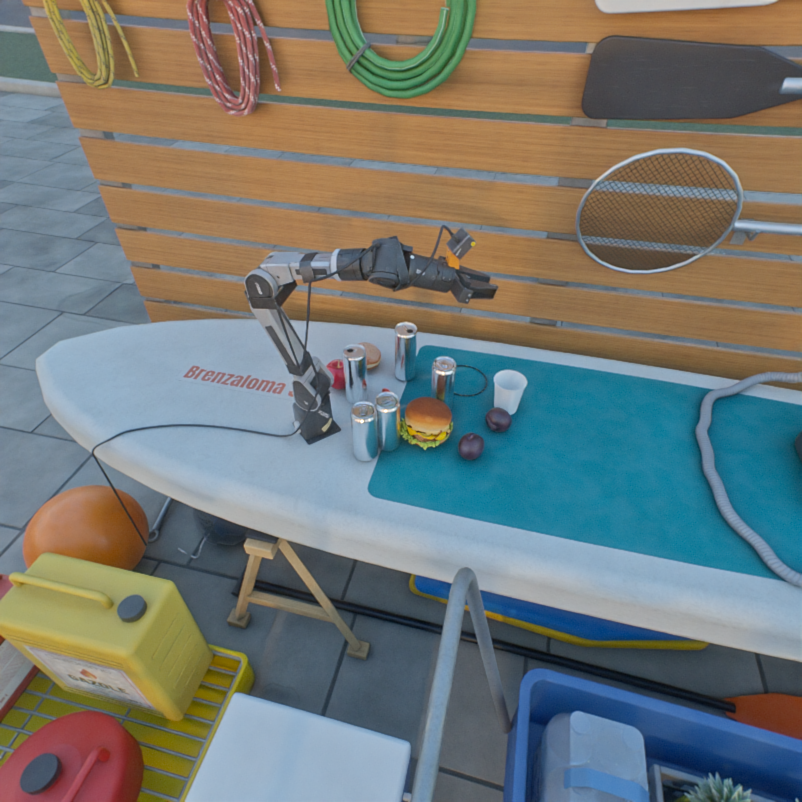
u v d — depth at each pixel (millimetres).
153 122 1473
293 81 1314
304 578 1389
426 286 976
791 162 1181
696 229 1312
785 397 1398
